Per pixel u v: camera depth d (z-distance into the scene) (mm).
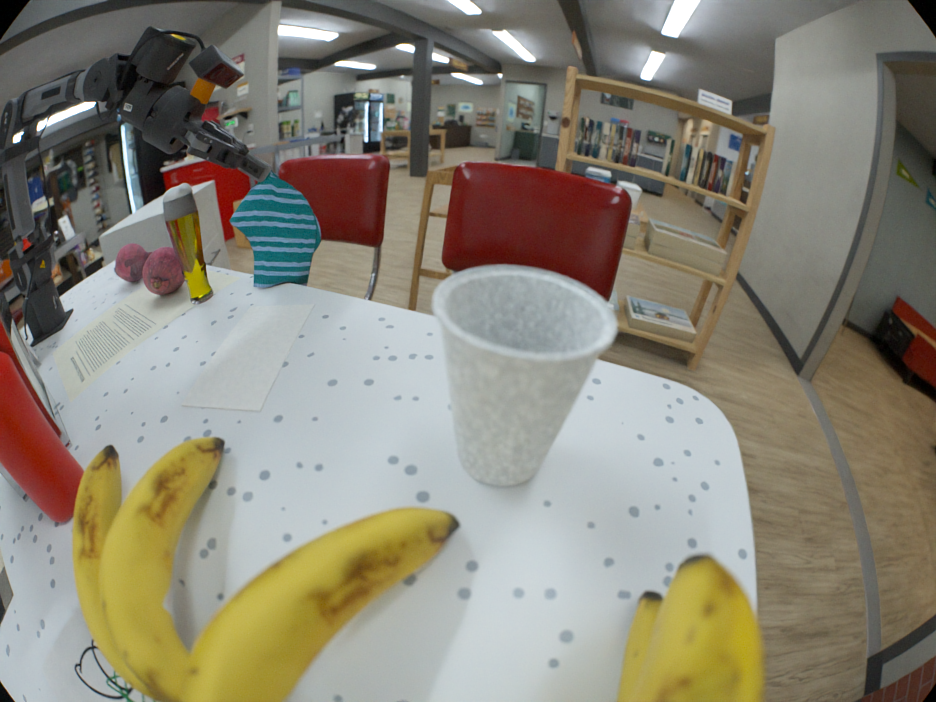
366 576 122
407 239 2752
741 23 1473
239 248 2626
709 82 3929
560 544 179
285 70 2445
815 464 1060
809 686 332
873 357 2008
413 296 1781
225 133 278
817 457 1091
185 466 156
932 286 1403
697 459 228
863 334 2380
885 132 552
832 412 1342
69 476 128
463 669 123
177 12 1242
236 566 147
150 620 74
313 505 188
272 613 89
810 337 1520
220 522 166
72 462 138
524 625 142
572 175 654
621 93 1171
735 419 1306
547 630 139
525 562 171
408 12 3188
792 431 1236
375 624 137
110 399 224
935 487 663
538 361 131
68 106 1158
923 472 809
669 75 4496
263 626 83
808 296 1580
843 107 851
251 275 435
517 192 696
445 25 3853
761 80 2636
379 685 112
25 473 85
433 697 110
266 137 2597
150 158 2456
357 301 382
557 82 6626
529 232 717
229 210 2725
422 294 1994
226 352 293
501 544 179
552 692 112
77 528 95
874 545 633
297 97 2735
